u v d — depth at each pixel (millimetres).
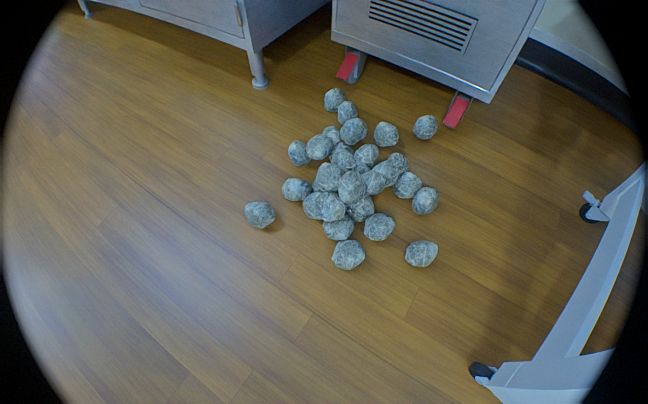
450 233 611
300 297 543
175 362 482
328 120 774
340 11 663
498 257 583
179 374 472
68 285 542
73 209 633
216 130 754
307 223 620
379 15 617
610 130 789
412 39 618
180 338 502
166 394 454
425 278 562
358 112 790
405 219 627
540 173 694
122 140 739
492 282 557
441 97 826
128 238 599
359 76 850
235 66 893
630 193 456
